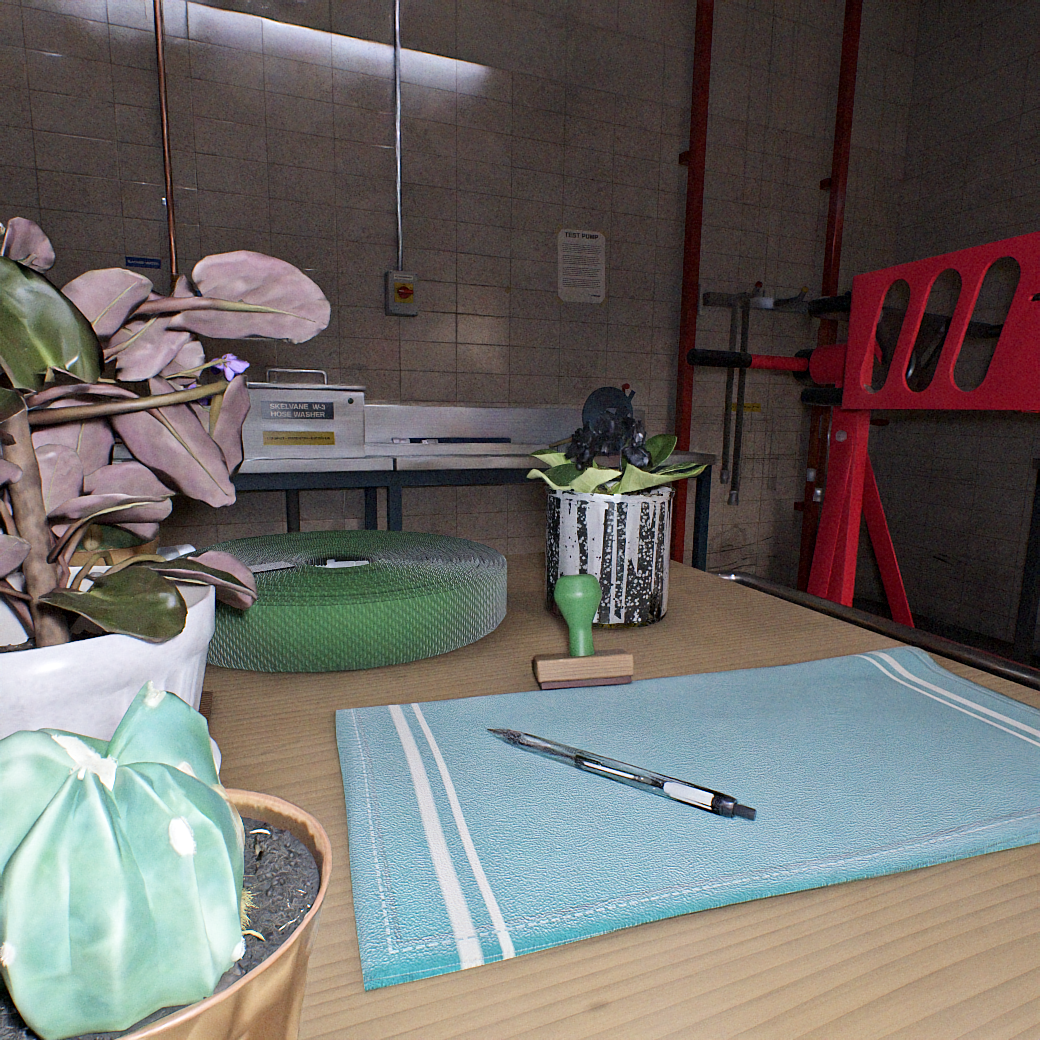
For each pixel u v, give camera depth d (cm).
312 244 239.2
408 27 240.2
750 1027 19.7
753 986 21.2
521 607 61.1
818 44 305.5
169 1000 13.2
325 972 21.4
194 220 224.5
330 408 202.1
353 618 44.9
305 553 59.5
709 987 21.1
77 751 14.3
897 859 26.7
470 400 269.8
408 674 45.4
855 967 21.9
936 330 155.1
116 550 51.6
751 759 34.5
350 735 36.1
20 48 201.0
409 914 23.4
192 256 225.9
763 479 332.0
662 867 26.1
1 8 197.9
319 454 203.0
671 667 47.4
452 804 30.1
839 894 25.3
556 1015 20.0
